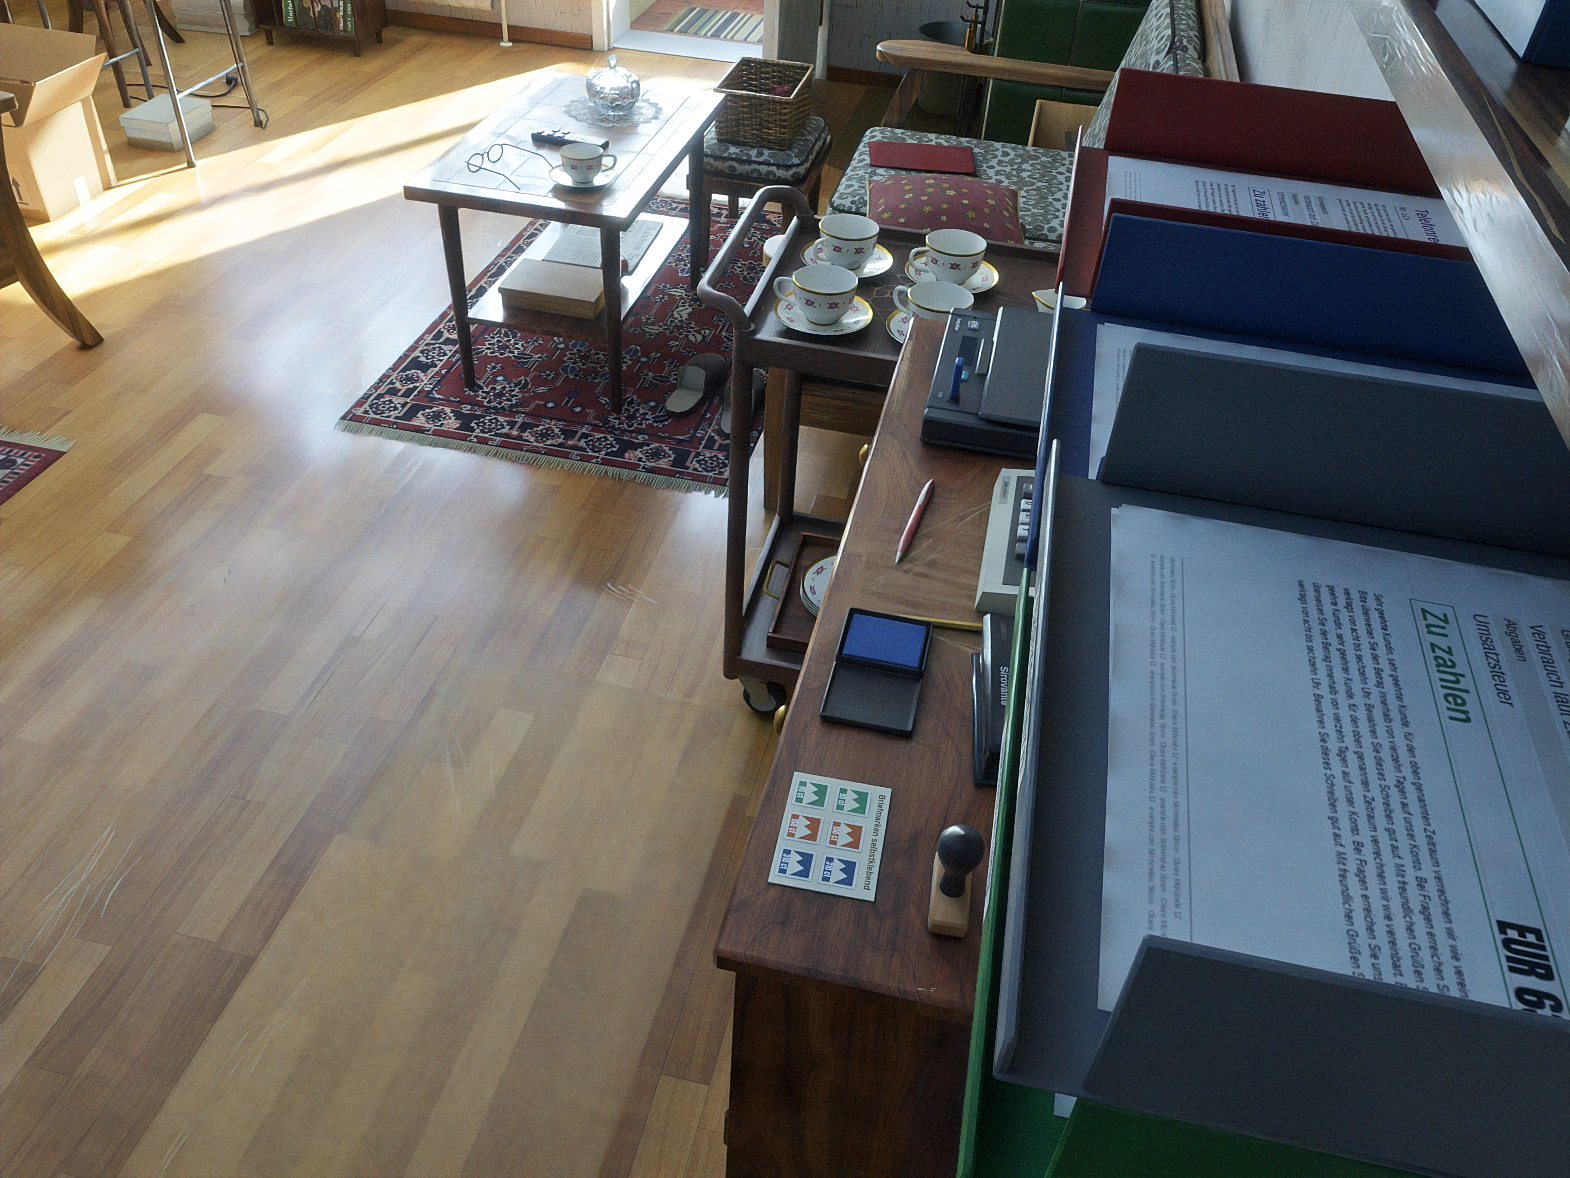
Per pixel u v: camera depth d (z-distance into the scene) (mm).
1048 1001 297
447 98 4374
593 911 1802
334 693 2110
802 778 934
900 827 905
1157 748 355
